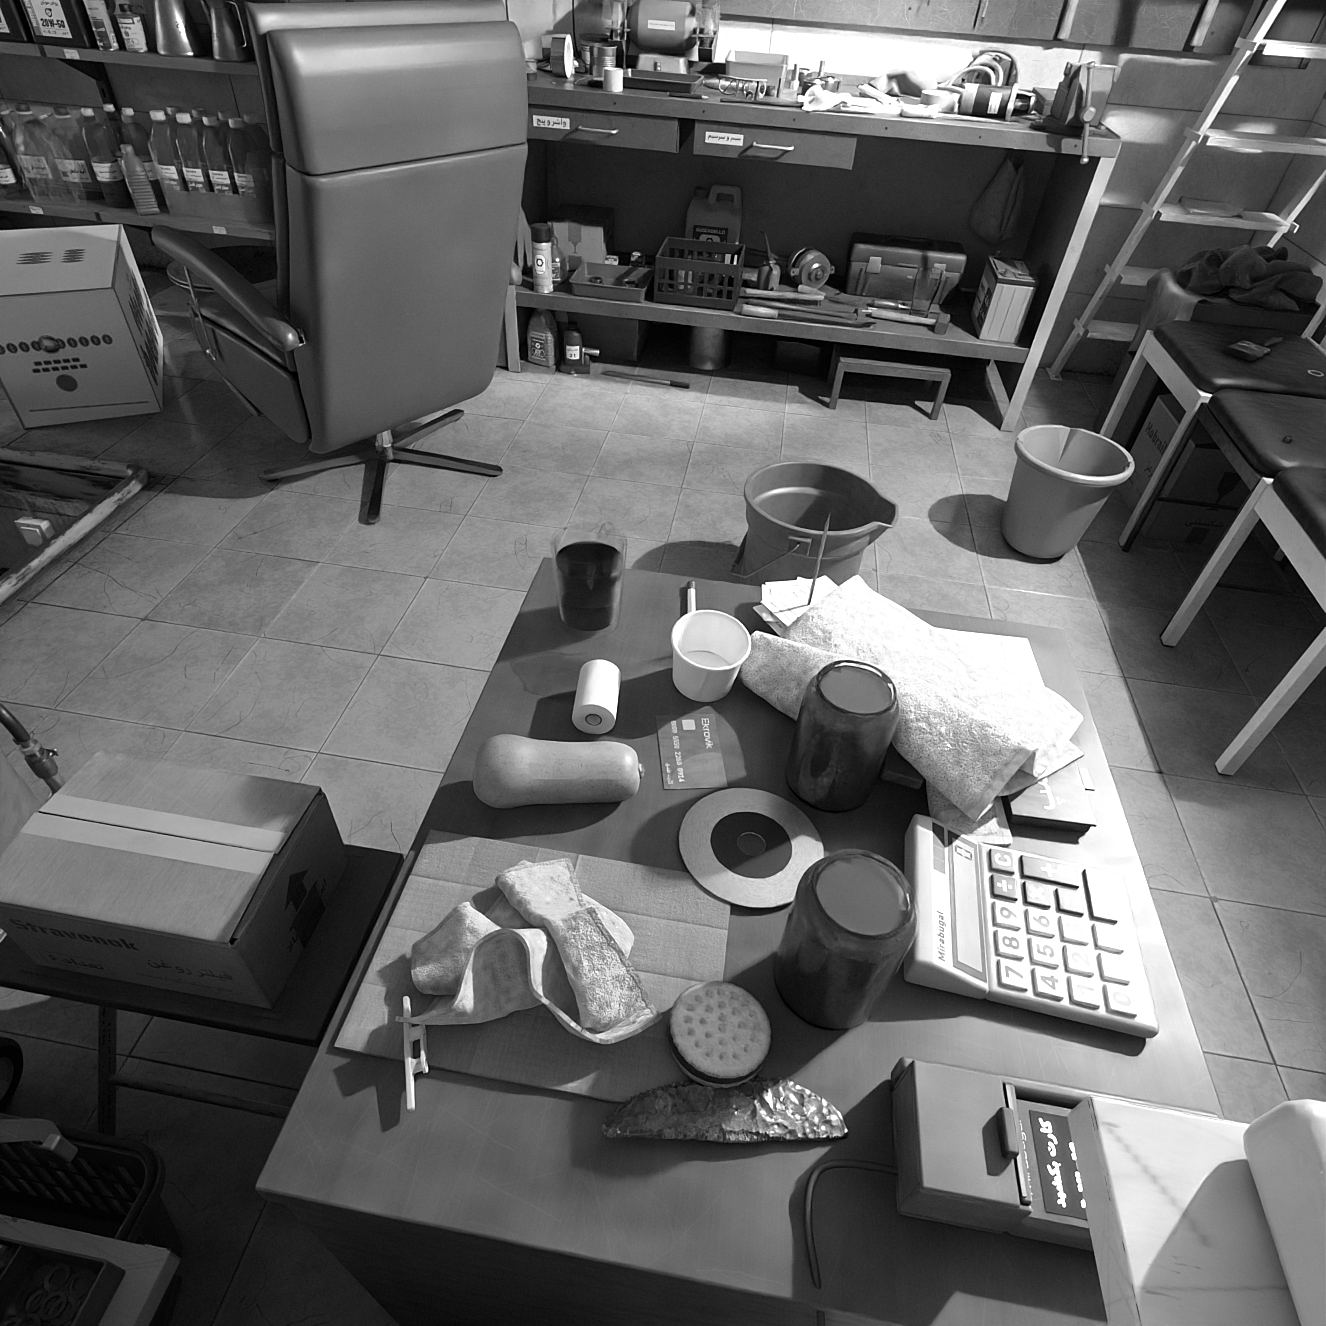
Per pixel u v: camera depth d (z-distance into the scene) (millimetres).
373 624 1885
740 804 665
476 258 1948
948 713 641
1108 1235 231
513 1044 513
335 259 1668
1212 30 2462
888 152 2818
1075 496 2029
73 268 2407
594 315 2983
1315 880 1499
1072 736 745
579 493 2355
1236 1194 235
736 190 2827
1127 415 2570
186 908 728
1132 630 2021
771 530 1774
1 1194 1023
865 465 2569
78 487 2307
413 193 1698
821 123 2291
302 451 2446
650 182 2997
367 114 1534
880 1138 488
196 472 2327
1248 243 2841
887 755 694
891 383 3047
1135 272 2741
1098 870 621
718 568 2120
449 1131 479
